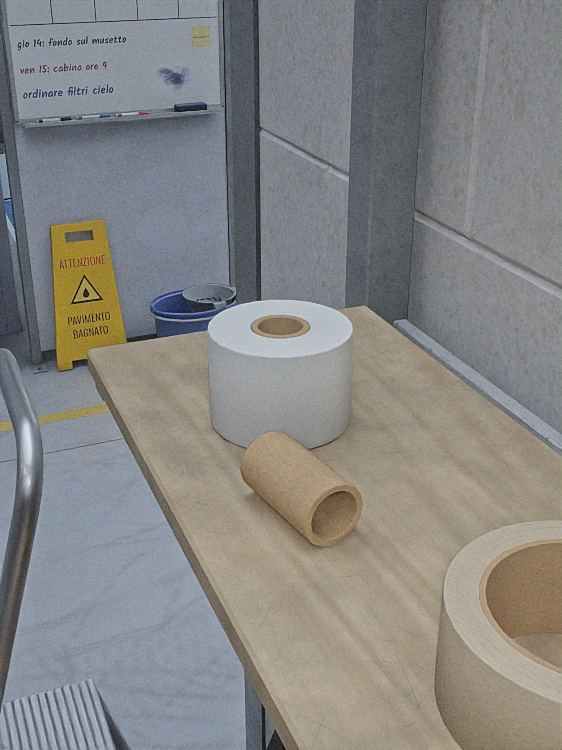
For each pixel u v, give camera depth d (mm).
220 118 3850
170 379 636
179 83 3718
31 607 2609
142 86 3669
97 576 2730
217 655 2441
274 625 418
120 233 3890
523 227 640
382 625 417
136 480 3187
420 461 541
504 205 657
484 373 716
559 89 583
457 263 725
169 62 3670
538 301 638
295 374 528
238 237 1179
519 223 644
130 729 2221
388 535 477
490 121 655
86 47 3533
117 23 3539
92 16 3496
